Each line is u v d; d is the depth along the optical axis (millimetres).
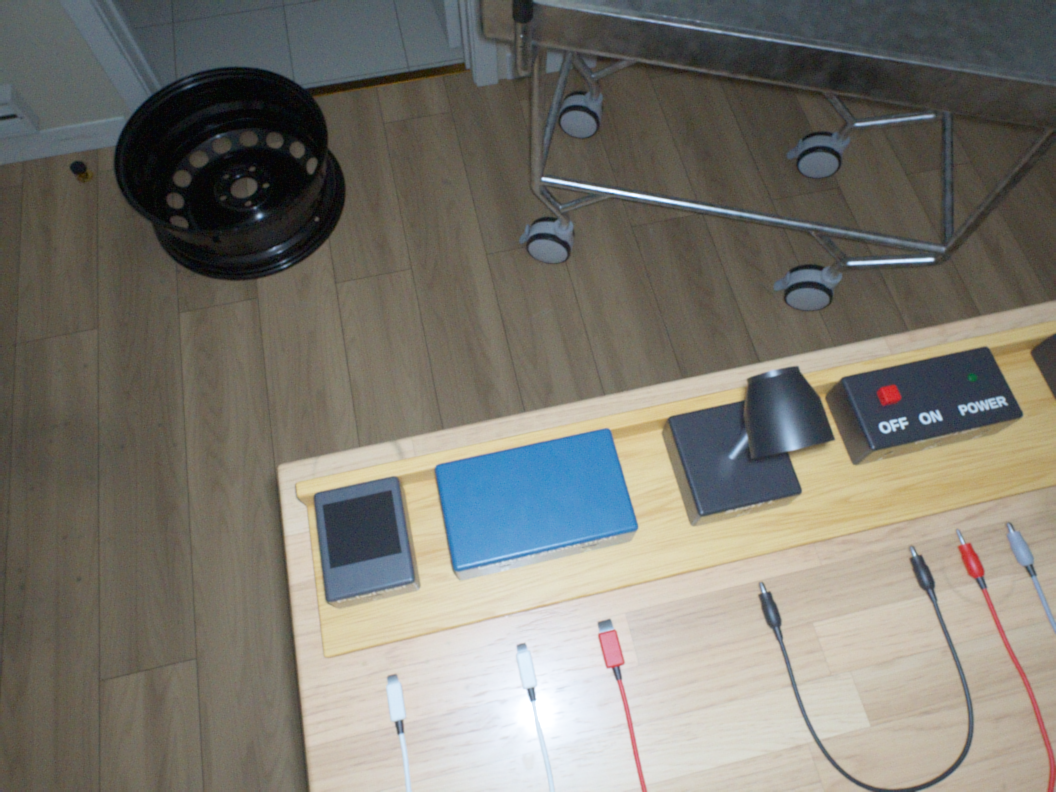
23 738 1412
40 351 1730
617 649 619
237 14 2156
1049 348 697
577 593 633
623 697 607
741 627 635
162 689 1447
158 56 2090
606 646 620
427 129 1995
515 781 588
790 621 637
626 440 687
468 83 2059
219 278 1799
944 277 1825
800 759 595
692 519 642
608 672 620
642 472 675
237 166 1877
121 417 1667
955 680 619
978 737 602
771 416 506
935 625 636
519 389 1700
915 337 744
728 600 643
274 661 1469
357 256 1837
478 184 1925
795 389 508
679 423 651
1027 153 1274
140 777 1387
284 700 1441
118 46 1713
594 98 1874
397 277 1814
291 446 1643
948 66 1041
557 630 633
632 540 651
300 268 1822
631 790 586
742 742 600
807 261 1840
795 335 1760
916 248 1536
